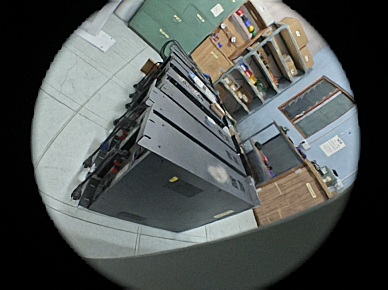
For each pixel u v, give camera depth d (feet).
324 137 6.676
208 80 4.998
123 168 1.349
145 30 6.918
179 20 6.738
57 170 1.665
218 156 1.847
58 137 1.884
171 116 1.497
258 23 8.080
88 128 2.364
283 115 9.177
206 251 0.189
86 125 2.363
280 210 4.632
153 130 1.143
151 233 2.182
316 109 7.915
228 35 8.526
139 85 4.262
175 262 0.213
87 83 2.858
